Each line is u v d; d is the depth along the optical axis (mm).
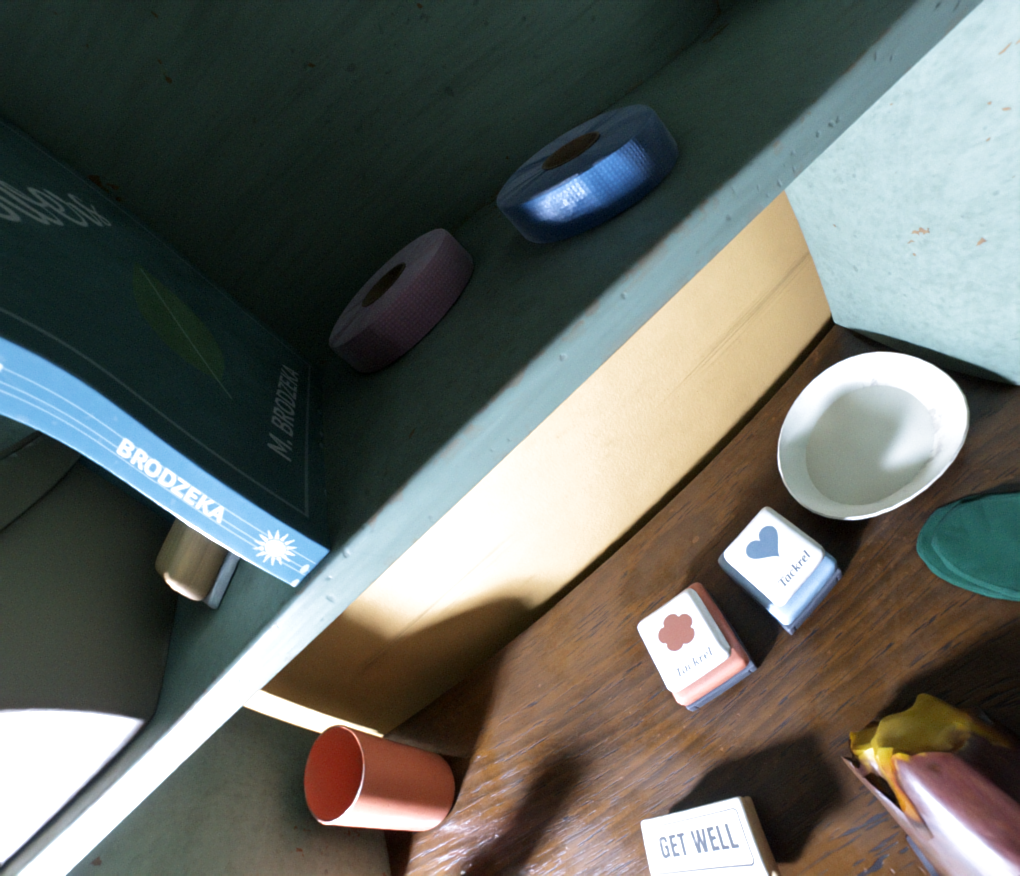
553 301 132
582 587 414
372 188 223
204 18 165
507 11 195
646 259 118
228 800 291
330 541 135
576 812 289
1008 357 247
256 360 186
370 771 306
